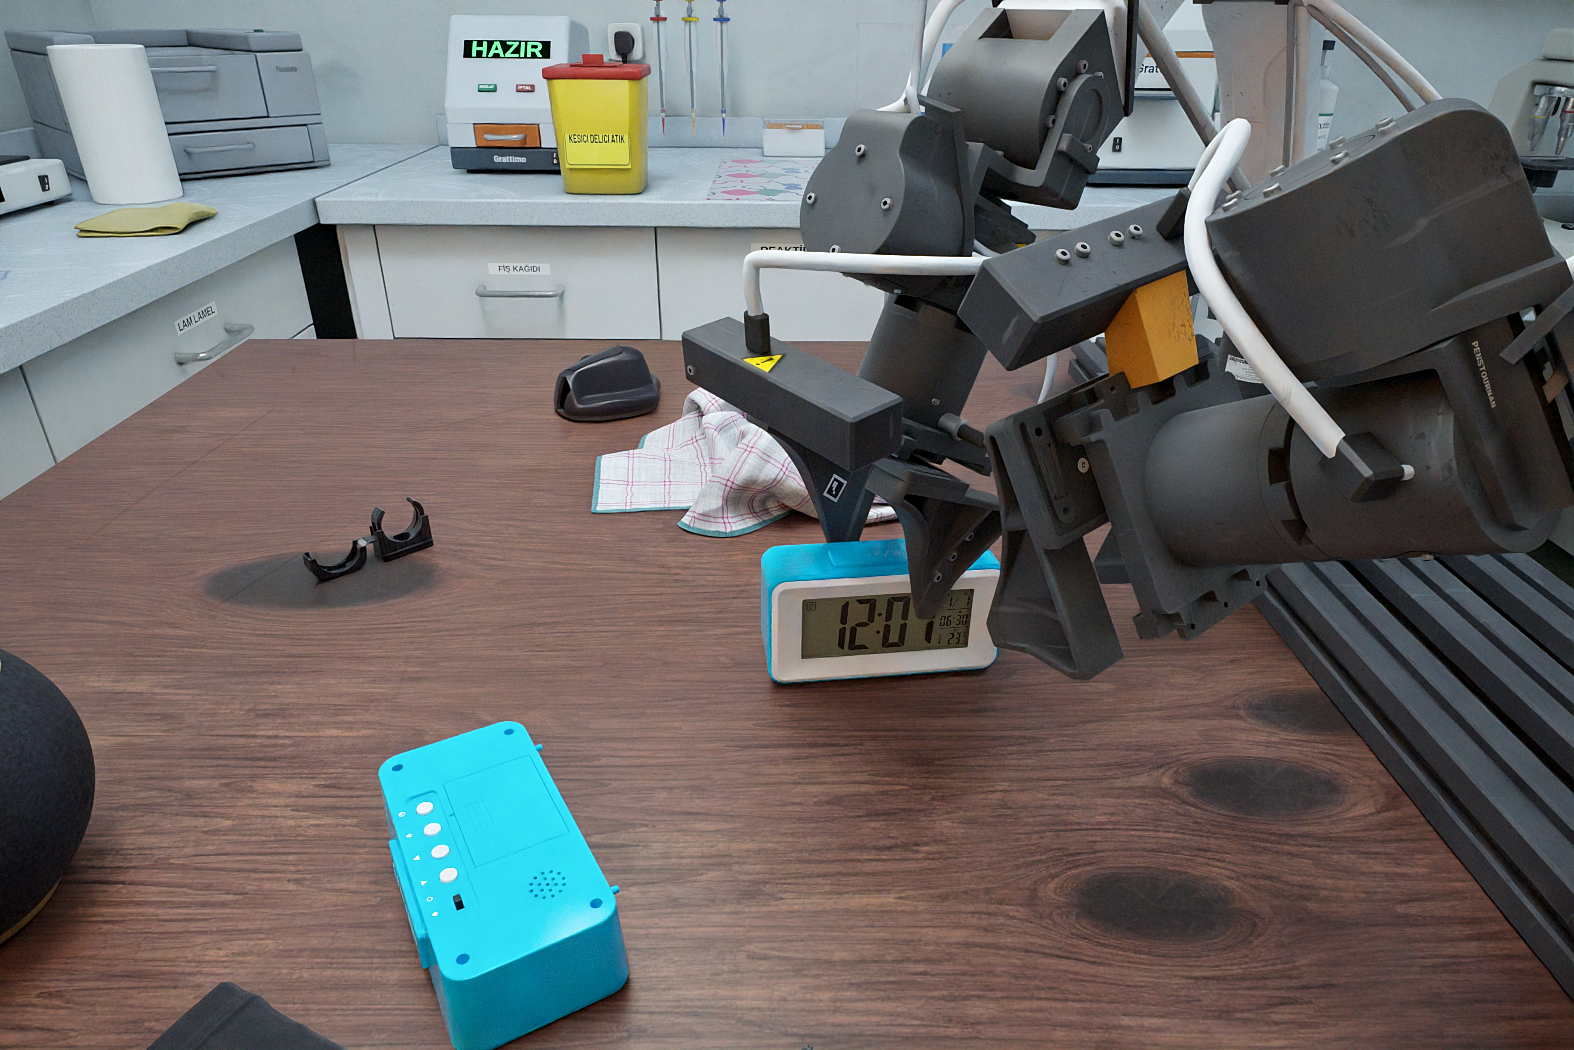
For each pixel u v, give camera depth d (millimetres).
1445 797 469
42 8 1863
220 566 682
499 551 704
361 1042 372
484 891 381
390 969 401
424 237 1591
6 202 1361
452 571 679
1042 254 331
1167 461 342
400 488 793
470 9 1997
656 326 1660
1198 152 1645
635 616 631
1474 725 480
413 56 2037
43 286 1057
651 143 2091
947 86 472
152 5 1993
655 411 946
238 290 1388
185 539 716
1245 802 489
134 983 394
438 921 369
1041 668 586
